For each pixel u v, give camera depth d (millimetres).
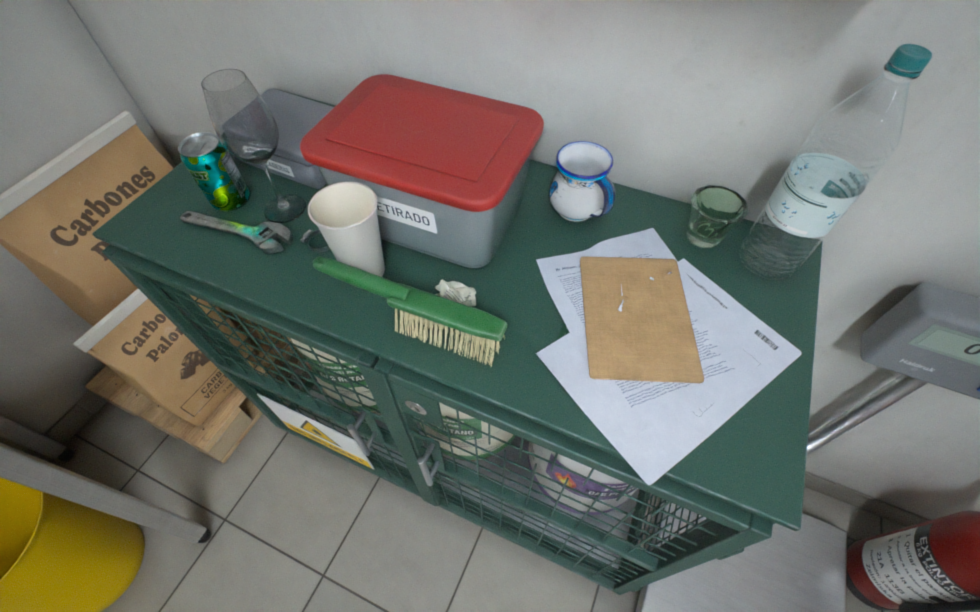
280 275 734
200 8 957
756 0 575
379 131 668
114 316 1062
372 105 704
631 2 632
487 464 1371
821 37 576
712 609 1131
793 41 590
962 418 936
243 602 1216
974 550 912
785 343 657
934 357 739
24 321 1246
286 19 889
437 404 669
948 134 596
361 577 1246
